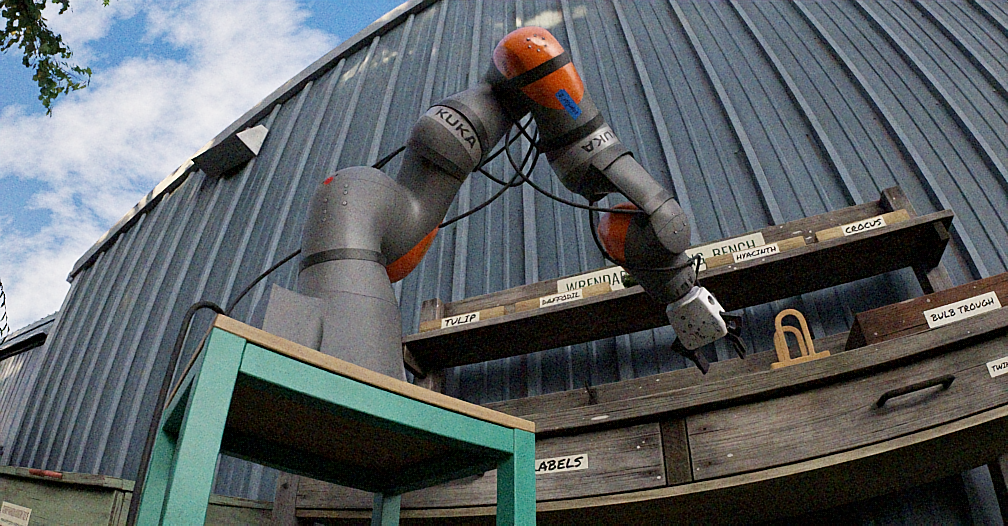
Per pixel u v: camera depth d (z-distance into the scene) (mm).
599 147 917
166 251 3542
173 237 3619
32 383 3541
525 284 1986
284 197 3142
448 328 1628
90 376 3120
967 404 603
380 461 825
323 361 536
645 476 788
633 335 1683
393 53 3676
